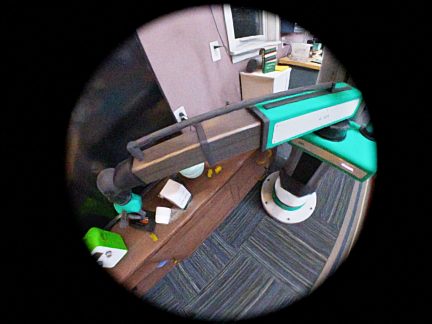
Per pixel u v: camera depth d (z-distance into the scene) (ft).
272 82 2.492
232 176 2.044
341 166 1.175
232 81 2.922
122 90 0.997
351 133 1.198
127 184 0.861
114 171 0.863
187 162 0.923
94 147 1.029
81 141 0.908
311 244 2.460
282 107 0.848
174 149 0.854
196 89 2.368
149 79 1.129
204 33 1.804
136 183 0.883
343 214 2.627
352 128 1.241
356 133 1.182
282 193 2.964
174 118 1.595
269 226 2.965
